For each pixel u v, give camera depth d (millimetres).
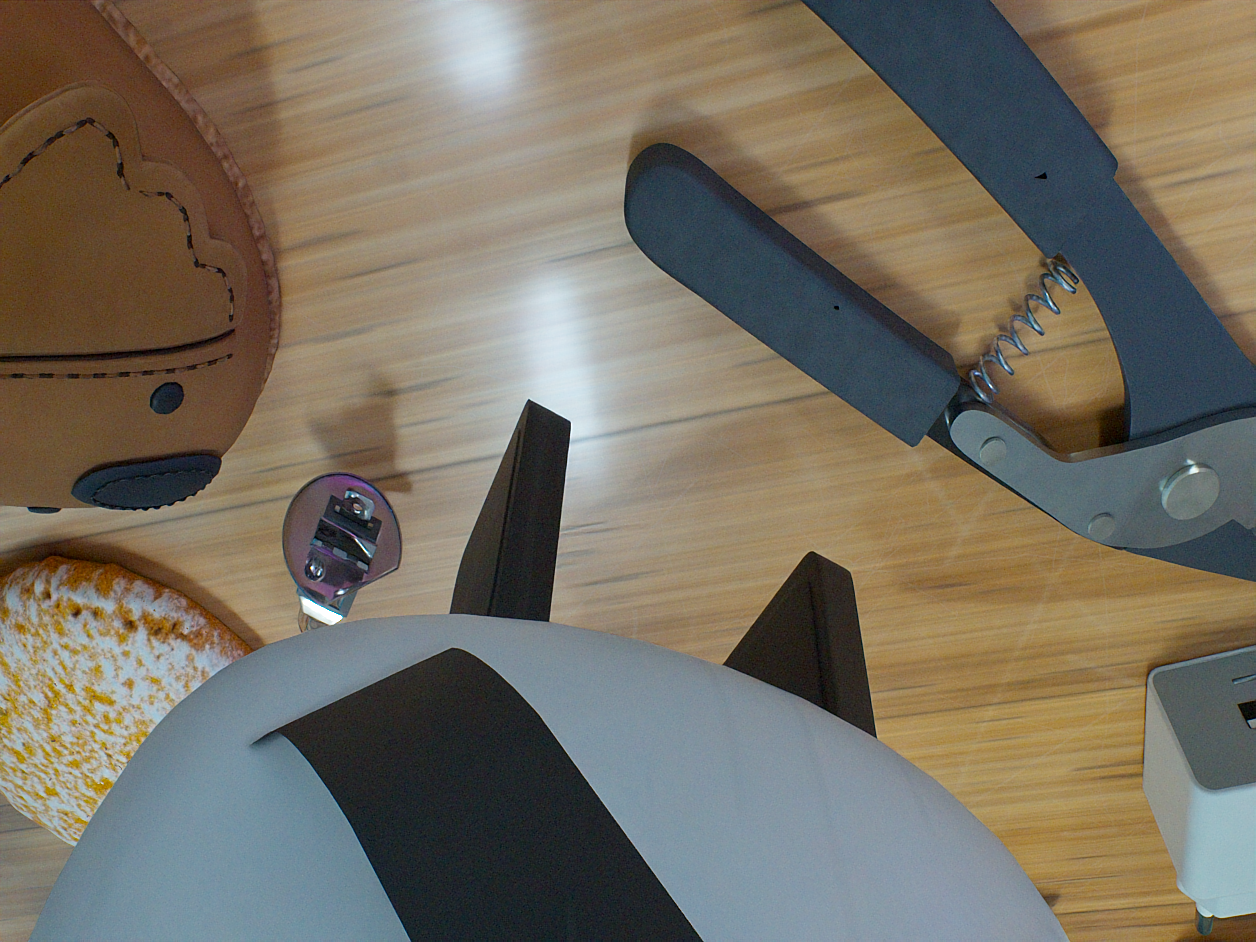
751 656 85
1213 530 168
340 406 170
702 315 156
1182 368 151
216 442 152
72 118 106
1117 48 130
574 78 136
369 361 164
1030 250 147
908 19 121
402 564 191
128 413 134
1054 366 158
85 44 122
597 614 196
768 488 175
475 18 132
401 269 154
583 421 169
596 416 168
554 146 141
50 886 266
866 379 151
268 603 199
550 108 138
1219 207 142
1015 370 159
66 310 116
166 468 146
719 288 144
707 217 137
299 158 144
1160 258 141
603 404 167
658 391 165
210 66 137
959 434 158
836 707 69
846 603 77
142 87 128
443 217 149
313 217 150
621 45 133
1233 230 144
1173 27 128
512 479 67
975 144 130
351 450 175
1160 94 133
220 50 136
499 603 58
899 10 121
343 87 138
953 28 121
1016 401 162
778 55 133
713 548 184
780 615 82
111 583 189
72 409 127
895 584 187
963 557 182
